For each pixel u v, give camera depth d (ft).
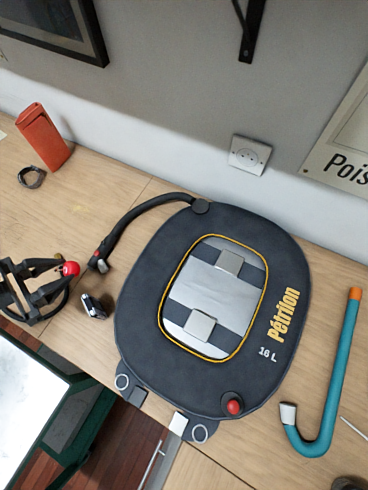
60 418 3.156
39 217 2.385
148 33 1.337
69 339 1.904
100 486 3.662
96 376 1.791
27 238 2.291
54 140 2.403
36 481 3.709
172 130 1.877
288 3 0.969
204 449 1.595
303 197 1.795
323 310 1.940
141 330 1.809
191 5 1.132
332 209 1.754
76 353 1.860
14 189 2.539
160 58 1.425
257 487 1.511
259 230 2.126
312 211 1.870
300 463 1.553
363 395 1.695
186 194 2.222
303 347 1.832
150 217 2.347
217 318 1.915
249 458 1.569
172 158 2.173
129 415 4.021
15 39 1.884
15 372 1.735
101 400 3.508
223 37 1.176
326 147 1.376
